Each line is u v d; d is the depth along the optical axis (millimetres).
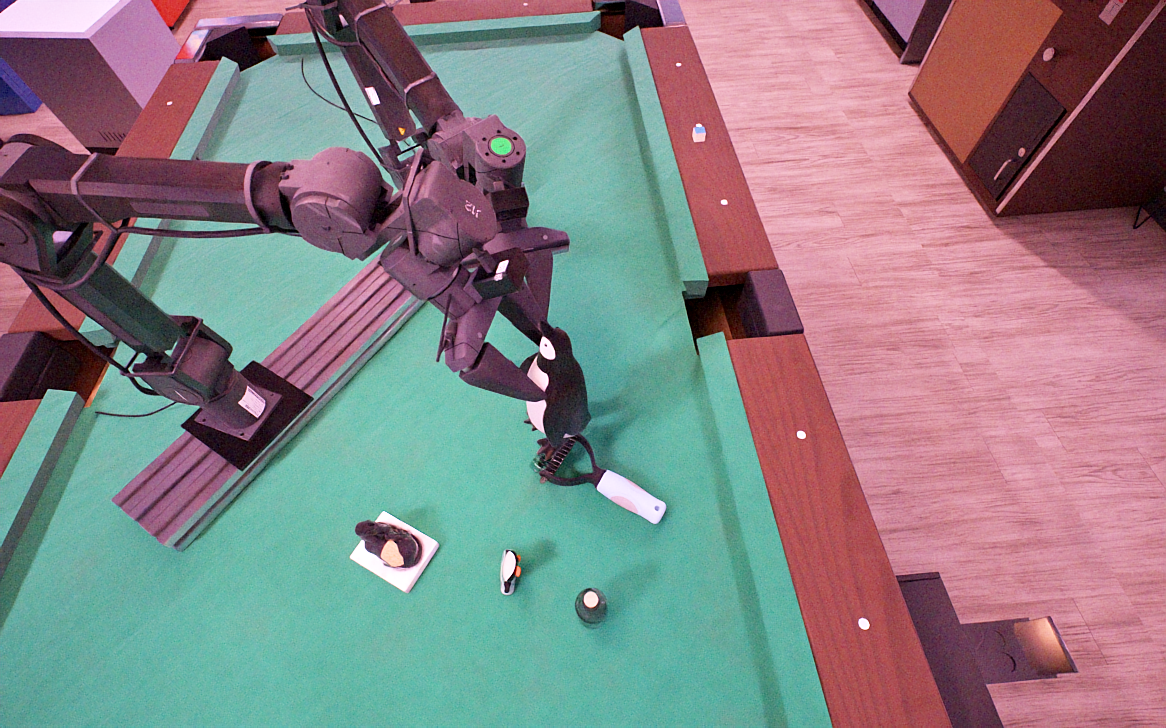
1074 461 1567
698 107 1205
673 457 800
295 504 779
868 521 702
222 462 774
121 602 714
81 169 439
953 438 1617
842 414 1671
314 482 797
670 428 826
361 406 864
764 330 880
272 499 784
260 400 794
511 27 1431
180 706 648
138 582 727
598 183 1137
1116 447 1586
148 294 1007
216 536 758
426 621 690
